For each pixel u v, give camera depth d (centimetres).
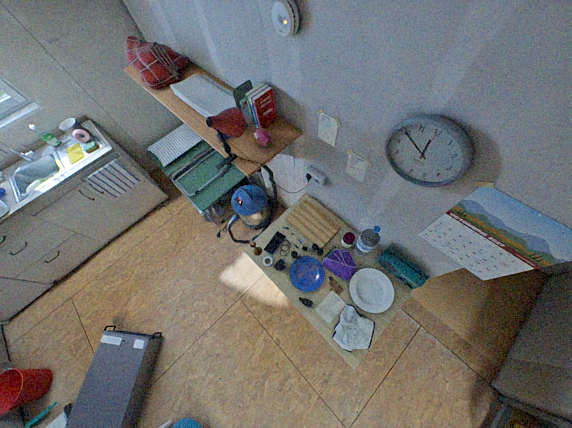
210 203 203.0
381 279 119.2
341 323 110.3
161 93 136.6
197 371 172.6
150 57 126.6
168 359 178.4
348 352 107.4
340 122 85.9
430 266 107.5
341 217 144.5
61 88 173.4
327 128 93.8
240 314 188.9
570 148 43.2
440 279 185.6
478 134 53.7
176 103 130.1
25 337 197.8
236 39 97.9
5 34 139.5
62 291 214.9
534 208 55.5
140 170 221.6
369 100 69.7
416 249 106.5
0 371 170.8
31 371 168.8
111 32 173.9
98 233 213.3
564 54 36.0
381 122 72.1
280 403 158.2
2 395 163.4
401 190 86.7
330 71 73.1
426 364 160.0
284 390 161.5
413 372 158.6
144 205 231.4
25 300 204.0
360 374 161.3
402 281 117.3
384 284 118.1
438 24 45.3
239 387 165.1
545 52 37.4
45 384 173.3
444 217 79.5
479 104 49.4
